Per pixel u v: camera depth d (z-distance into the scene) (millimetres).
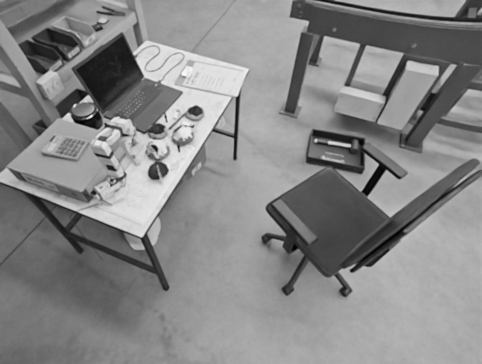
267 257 1858
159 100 1532
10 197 2054
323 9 1941
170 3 3650
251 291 1740
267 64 3015
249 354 1563
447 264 1876
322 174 1654
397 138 2475
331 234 1442
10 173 1267
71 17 1833
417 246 1936
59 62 1541
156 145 1299
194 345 1578
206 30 3338
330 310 1697
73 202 1196
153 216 1169
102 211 1176
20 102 2582
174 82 1644
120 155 1321
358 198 1572
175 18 3460
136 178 1270
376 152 1475
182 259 1836
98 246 1610
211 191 2125
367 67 3025
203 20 3455
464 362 1601
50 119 1568
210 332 1614
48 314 1649
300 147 2392
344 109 2300
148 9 3551
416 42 1891
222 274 1790
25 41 1543
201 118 1491
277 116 2591
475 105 2721
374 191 2168
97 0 1962
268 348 1581
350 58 3107
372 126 2548
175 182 1264
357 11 1900
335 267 1365
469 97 2782
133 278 1764
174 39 3216
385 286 1784
